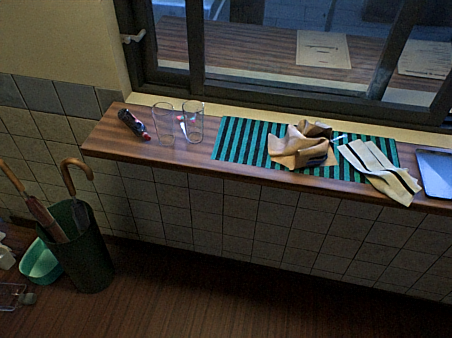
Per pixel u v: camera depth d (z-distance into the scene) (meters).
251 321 1.663
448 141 1.061
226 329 1.637
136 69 1.156
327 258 1.602
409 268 1.522
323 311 1.701
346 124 1.111
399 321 1.676
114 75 1.104
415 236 1.360
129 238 1.869
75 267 1.528
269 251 1.667
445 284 1.550
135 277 1.807
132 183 1.502
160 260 1.874
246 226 1.556
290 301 1.732
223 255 1.789
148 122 1.106
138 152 1.011
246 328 1.641
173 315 1.678
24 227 2.009
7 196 1.813
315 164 0.984
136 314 1.679
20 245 1.929
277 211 1.430
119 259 1.876
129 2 1.034
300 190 0.953
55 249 1.414
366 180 0.947
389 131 1.090
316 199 1.326
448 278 1.513
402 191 0.906
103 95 1.174
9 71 1.186
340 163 0.990
